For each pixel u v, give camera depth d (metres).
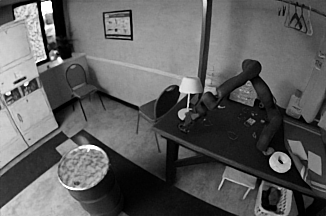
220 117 1.440
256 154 1.064
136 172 2.008
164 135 1.305
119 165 2.093
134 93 2.950
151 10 1.944
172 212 1.561
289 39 1.211
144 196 1.729
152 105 2.367
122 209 1.577
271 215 1.227
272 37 1.316
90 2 2.449
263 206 1.439
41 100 2.222
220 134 1.259
